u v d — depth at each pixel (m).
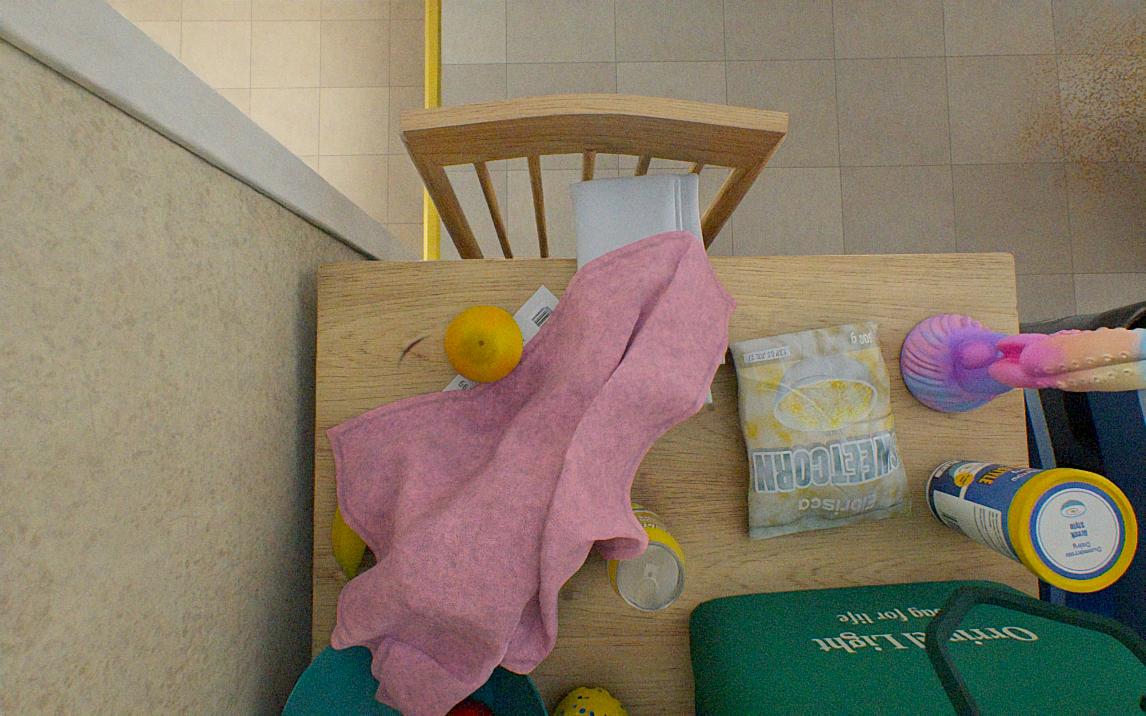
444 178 0.516
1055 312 1.244
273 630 0.470
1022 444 0.493
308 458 0.539
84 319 0.289
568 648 0.481
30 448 0.259
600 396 0.403
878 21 1.293
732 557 0.486
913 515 0.489
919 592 0.463
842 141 1.273
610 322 0.432
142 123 0.331
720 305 0.485
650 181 0.482
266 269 0.466
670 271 0.444
